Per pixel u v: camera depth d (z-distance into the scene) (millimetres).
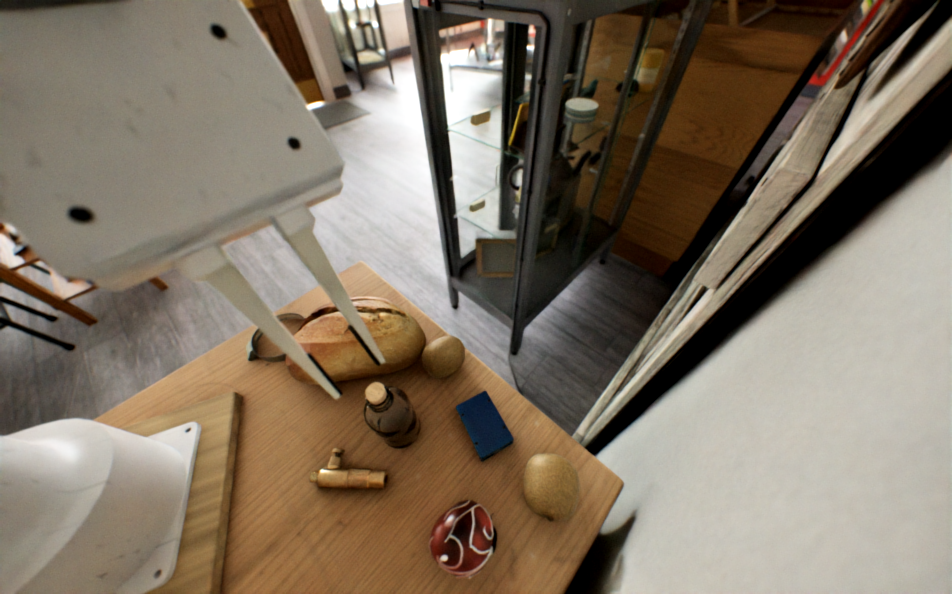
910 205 196
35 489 193
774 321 280
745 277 319
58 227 115
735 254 310
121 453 231
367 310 324
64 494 205
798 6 1508
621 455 514
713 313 367
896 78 211
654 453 350
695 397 348
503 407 329
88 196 120
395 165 2420
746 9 1475
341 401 337
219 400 326
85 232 119
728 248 312
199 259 148
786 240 282
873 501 98
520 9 503
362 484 274
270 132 152
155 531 242
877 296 166
